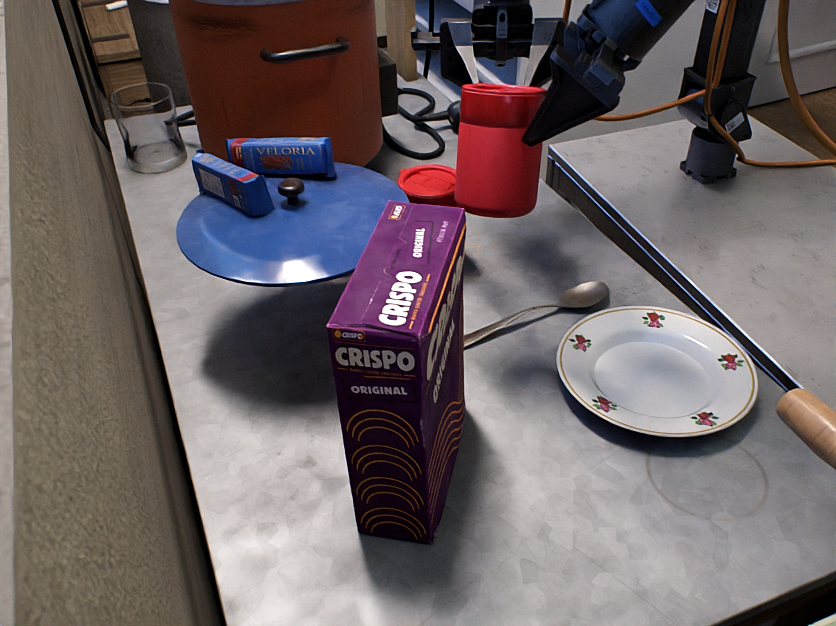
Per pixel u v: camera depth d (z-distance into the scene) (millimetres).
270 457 687
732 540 607
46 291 311
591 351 761
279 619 567
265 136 957
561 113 611
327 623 563
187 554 687
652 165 1109
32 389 232
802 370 771
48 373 265
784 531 612
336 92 951
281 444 699
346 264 680
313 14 883
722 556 596
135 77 1894
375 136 1047
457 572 592
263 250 690
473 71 711
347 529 625
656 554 599
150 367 944
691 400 717
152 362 1031
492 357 781
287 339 813
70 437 273
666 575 585
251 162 791
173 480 777
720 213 1003
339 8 900
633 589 577
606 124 1812
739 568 588
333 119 967
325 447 694
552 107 611
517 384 749
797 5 2494
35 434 220
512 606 569
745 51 955
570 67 563
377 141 1057
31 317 264
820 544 602
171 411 1201
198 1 874
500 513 633
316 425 716
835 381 758
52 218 399
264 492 657
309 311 849
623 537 611
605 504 636
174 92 1527
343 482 663
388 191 773
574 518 627
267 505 647
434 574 591
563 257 914
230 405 740
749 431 694
